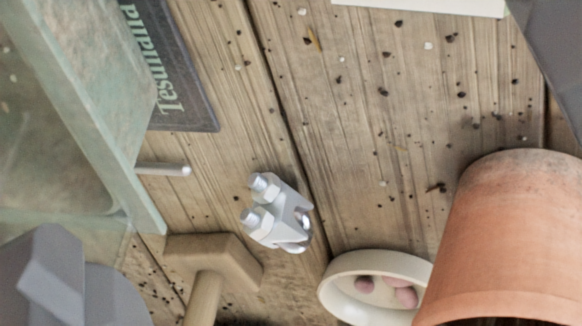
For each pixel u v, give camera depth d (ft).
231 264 1.637
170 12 1.187
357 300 1.729
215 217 1.617
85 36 1.080
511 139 1.273
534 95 1.187
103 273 0.291
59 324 0.252
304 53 1.209
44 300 0.259
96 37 1.105
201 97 1.311
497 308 1.113
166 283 1.891
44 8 0.990
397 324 1.719
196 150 1.451
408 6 0.937
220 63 1.260
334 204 1.505
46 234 0.268
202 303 1.637
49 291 0.260
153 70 1.280
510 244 1.171
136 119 1.221
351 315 1.718
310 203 1.464
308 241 1.477
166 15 1.180
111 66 1.146
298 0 1.128
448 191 1.409
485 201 1.240
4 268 0.260
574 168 1.253
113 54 1.149
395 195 1.447
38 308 0.247
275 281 1.780
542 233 1.174
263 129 1.369
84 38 1.078
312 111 1.309
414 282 1.600
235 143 1.414
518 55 1.132
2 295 0.253
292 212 1.428
